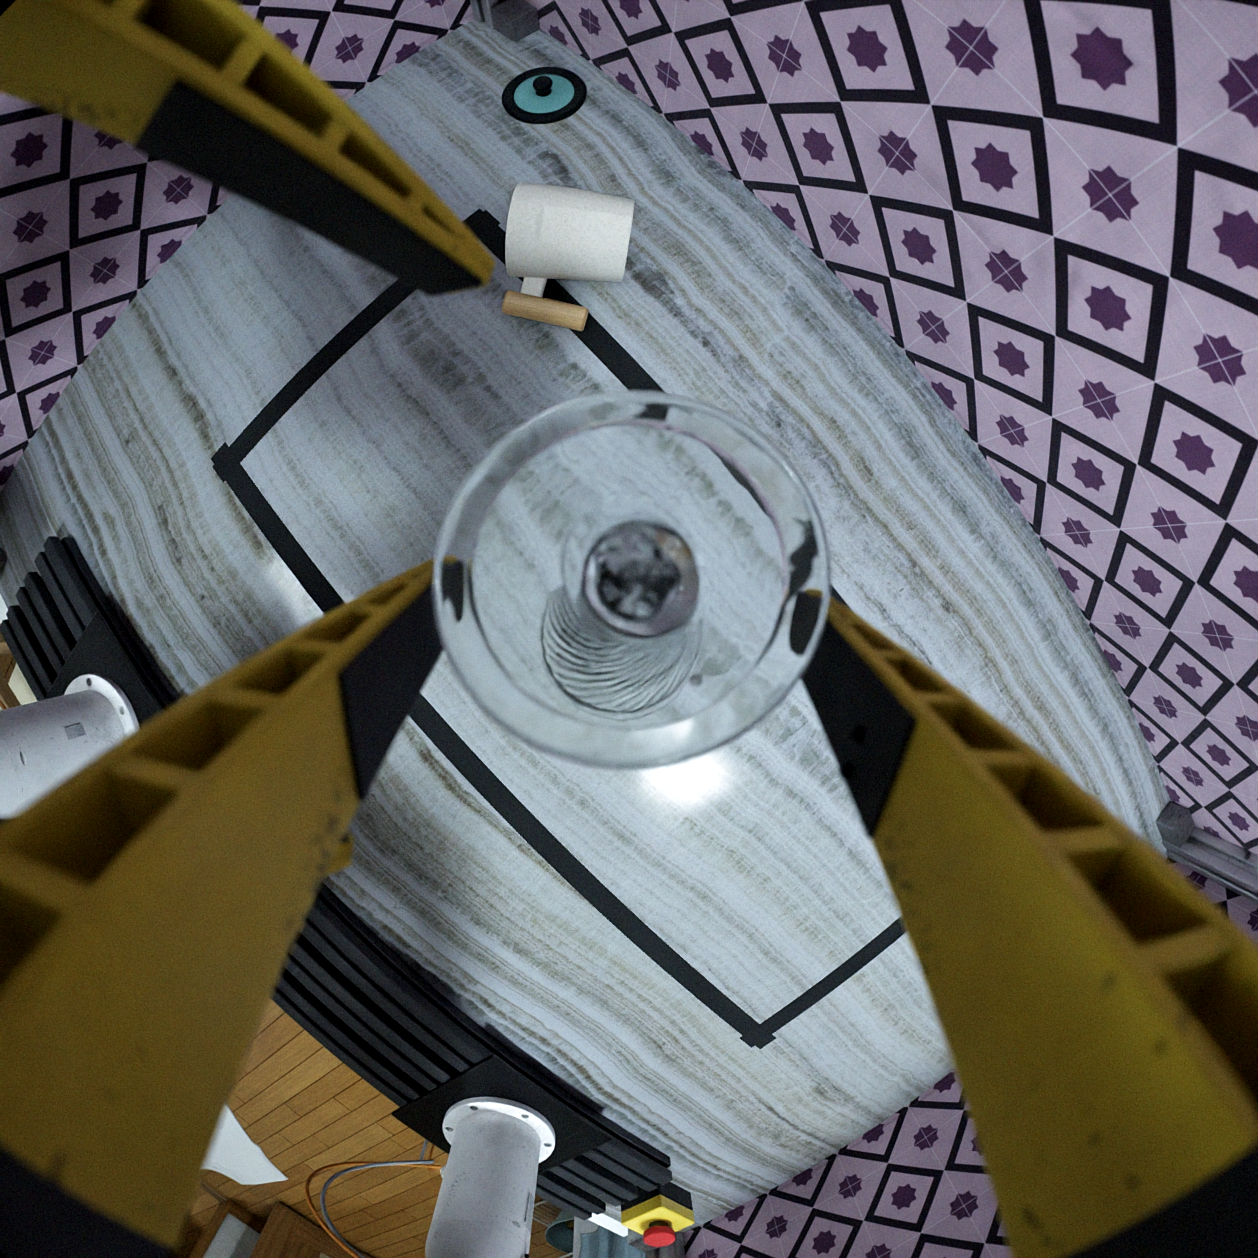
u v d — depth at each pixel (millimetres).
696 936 552
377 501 504
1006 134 242
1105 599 491
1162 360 269
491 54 462
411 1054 510
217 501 495
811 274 502
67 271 362
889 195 365
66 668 454
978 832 55
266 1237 1239
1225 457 267
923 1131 538
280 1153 1402
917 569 530
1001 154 257
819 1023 569
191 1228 1448
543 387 502
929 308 434
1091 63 161
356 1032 506
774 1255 492
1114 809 567
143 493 489
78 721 398
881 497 523
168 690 507
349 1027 528
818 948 560
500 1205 386
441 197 479
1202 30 100
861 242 436
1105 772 561
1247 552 291
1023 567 535
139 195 367
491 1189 400
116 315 463
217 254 470
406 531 507
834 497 521
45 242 314
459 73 463
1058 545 510
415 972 540
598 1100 567
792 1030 568
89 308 422
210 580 501
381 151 59
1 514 476
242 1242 1289
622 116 478
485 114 471
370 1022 505
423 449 502
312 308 483
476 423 502
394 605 89
